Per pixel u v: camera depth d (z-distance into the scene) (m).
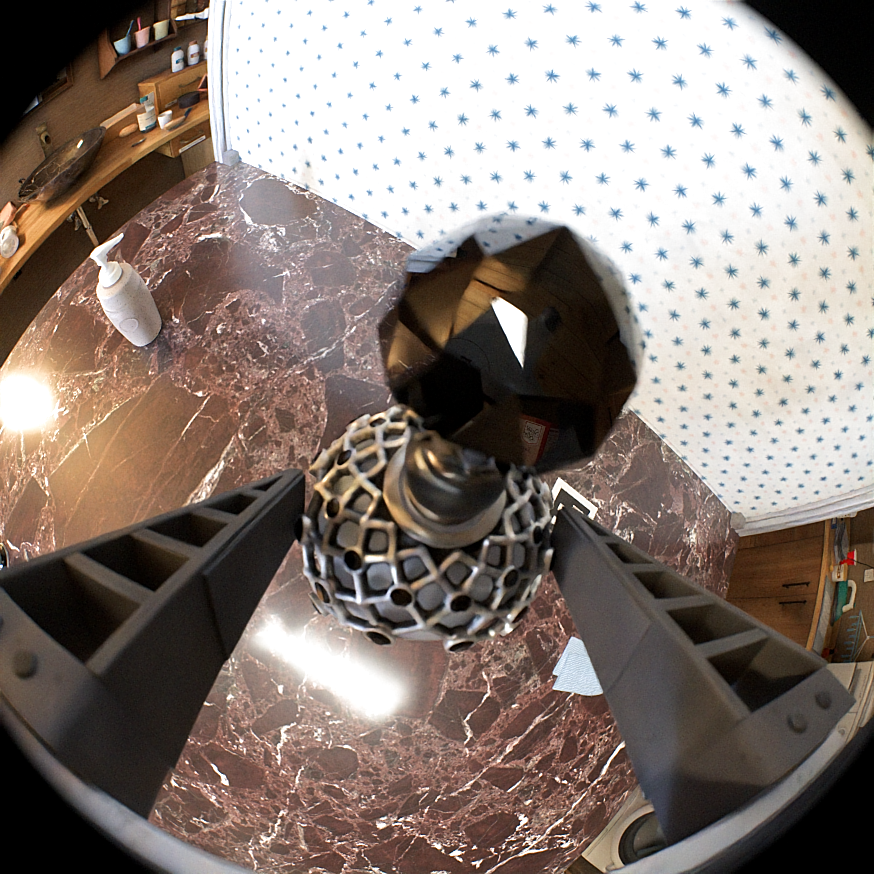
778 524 0.476
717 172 0.211
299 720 0.304
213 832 0.181
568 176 0.320
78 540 0.275
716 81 0.127
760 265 0.253
